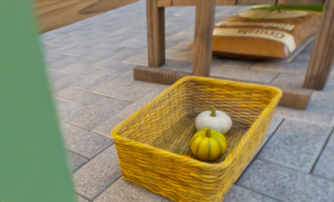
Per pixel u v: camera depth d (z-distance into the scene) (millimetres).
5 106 60
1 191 66
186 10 2180
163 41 1220
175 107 795
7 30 55
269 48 1060
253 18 1264
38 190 74
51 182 76
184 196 564
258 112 721
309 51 1173
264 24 1169
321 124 755
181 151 616
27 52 60
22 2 56
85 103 1063
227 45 1157
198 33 915
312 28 1195
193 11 2114
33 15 59
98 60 1467
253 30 1141
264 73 1058
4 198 67
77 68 1407
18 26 57
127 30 1914
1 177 65
